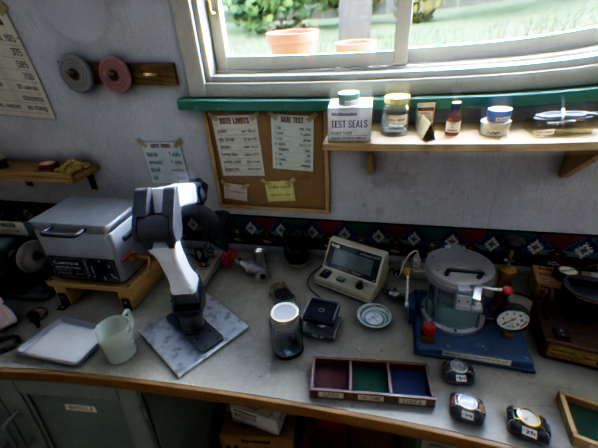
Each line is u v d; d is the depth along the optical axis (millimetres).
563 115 949
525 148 934
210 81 1206
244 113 1217
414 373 971
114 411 1124
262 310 1199
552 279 1164
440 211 1249
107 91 1295
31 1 1213
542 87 1020
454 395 893
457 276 975
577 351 967
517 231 1229
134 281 1216
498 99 1020
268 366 1020
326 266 1293
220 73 1233
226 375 1006
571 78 1002
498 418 881
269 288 1286
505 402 911
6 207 1644
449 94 1066
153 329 1149
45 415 1192
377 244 1358
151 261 1177
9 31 1269
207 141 1287
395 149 996
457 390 937
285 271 1360
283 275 1341
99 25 1197
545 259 1256
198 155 1338
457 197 1214
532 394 928
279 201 1346
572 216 1174
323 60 1155
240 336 1114
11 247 1307
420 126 1031
